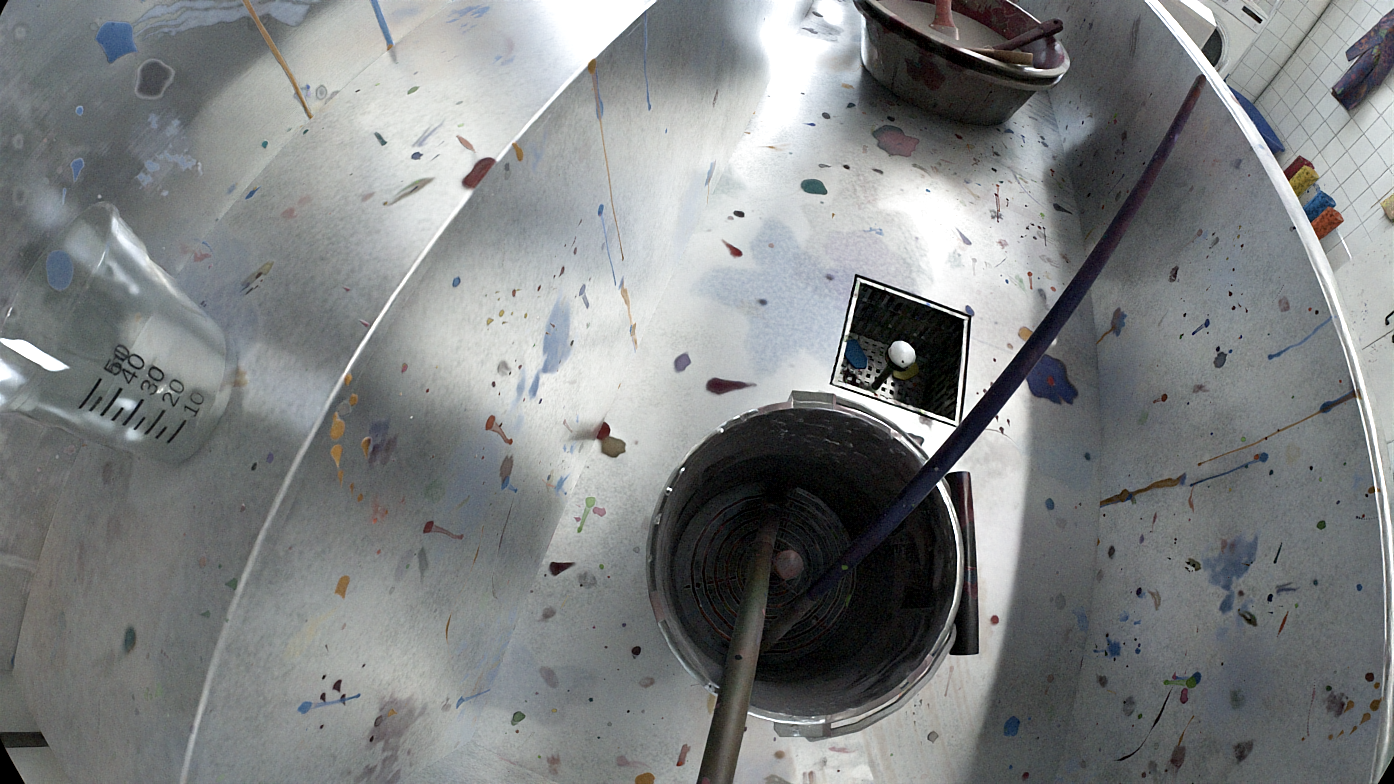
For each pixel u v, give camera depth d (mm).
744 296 365
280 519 84
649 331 350
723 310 359
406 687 151
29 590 59
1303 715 86
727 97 344
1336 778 55
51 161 55
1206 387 221
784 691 178
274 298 105
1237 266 205
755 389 333
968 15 523
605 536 288
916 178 434
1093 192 407
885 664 168
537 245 165
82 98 57
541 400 213
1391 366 721
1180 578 198
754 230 394
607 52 157
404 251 111
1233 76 1759
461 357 142
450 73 147
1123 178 353
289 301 104
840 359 346
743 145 441
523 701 243
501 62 149
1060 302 137
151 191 90
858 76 511
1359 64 827
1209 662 153
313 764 98
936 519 180
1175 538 214
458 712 205
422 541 146
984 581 279
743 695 134
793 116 466
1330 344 129
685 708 247
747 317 357
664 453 312
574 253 197
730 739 117
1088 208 414
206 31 85
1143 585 227
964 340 357
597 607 270
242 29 97
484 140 129
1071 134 469
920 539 194
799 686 186
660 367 338
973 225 411
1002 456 316
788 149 441
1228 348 206
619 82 176
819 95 486
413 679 156
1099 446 320
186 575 73
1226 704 130
